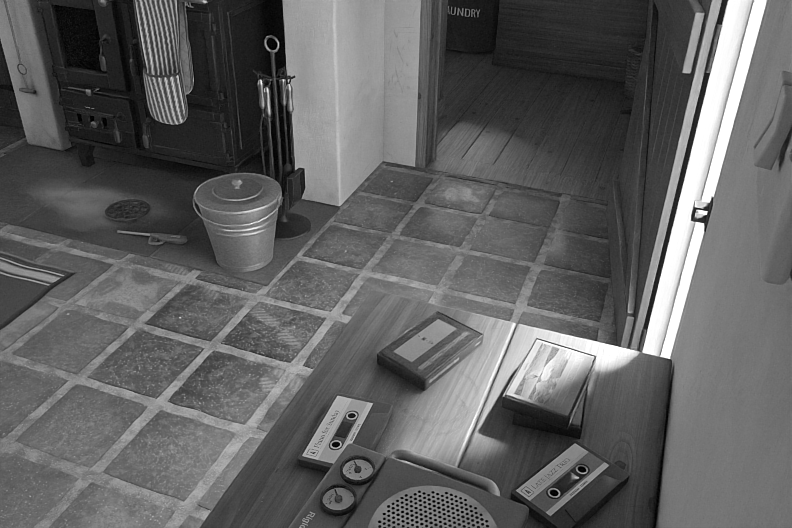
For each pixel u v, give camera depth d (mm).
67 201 2892
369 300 970
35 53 3055
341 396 805
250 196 2394
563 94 3974
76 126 2978
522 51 4270
